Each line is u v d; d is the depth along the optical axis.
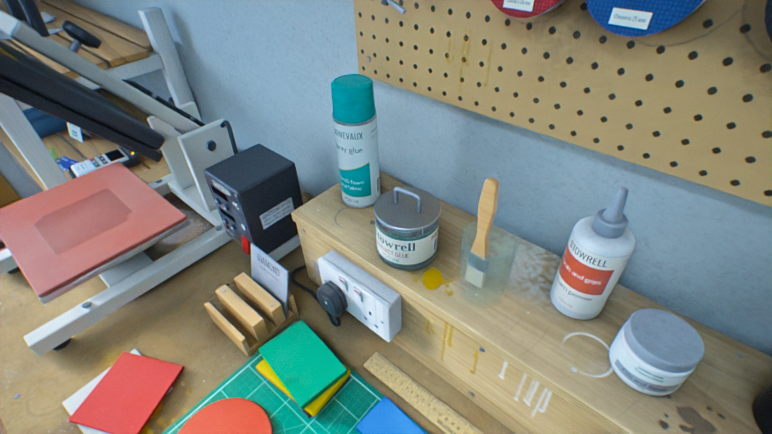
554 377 0.440
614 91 0.414
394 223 0.515
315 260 0.711
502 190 0.610
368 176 0.631
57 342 0.667
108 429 0.567
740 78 0.346
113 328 0.706
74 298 0.759
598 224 0.423
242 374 0.632
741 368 0.442
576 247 0.441
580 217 0.546
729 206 0.424
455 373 0.581
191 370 0.642
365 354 0.653
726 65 0.347
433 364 0.613
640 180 0.469
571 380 0.437
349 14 0.635
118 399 0.598
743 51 0.336
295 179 0.739
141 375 0.626
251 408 0.584
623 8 0.345
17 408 0.606
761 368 0.441
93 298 0.705
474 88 0.520
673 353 0.392
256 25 0.813
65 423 0.587
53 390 0.625
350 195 0.655
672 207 0.461
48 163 0.960
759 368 0.442
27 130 0.906
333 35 0.682
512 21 0.446
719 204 0.429
